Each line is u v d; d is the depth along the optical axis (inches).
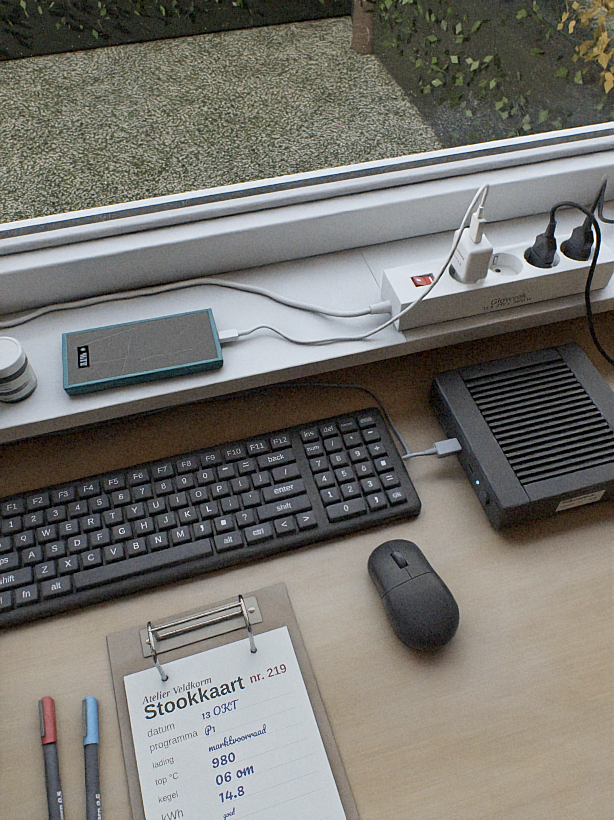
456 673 23.94
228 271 31.27
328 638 24.74
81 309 29.90
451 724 22.90
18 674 24.02
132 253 29.09
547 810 21.31
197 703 23.01
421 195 31.19
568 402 29.04
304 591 25.86
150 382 27.27
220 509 27.36
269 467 28.36
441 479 28.90
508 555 26.71
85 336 28.10
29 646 24.63
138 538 26.36
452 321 29.27
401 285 28.28
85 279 29.43
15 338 28.84
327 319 29.40
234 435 30.40
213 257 30.41
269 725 22.57
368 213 30.91
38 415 26.28
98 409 26.55
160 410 31.16
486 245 27.20
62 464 29.51
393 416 31.00
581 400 29.16
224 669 23.71
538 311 29.61
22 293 29.09
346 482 28.08
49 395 26.89
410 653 24.39
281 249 31.11
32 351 28.37
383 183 31.24
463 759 22.24
